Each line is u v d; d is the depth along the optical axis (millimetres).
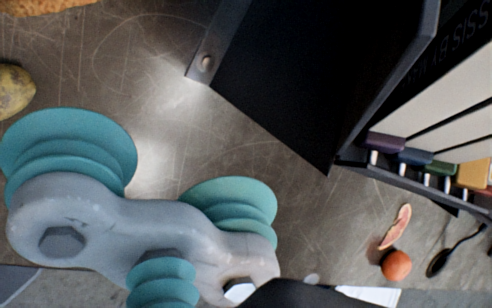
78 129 107
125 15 361
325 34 338
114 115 396
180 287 100
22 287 1333
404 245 798
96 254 104
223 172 494
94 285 1816
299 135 334
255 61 388
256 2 405
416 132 282
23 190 95
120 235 101
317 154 318
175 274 104
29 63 340
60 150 103
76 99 372
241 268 118
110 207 100
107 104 388
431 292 3725
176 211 107
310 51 345
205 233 109
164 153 442
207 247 110
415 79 202
